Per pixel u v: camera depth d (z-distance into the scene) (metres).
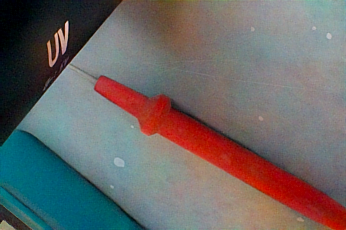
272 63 0.207
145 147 0.243
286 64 0.206
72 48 0.137
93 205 0.253
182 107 0.228
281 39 0.202
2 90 0.111
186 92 0.224
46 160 0.251
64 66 0.138
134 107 0.220
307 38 0.199
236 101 0.220
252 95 0.216
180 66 0.219
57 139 0.255
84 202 0.251
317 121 0.214
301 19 0.196
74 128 0.249
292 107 0.214
